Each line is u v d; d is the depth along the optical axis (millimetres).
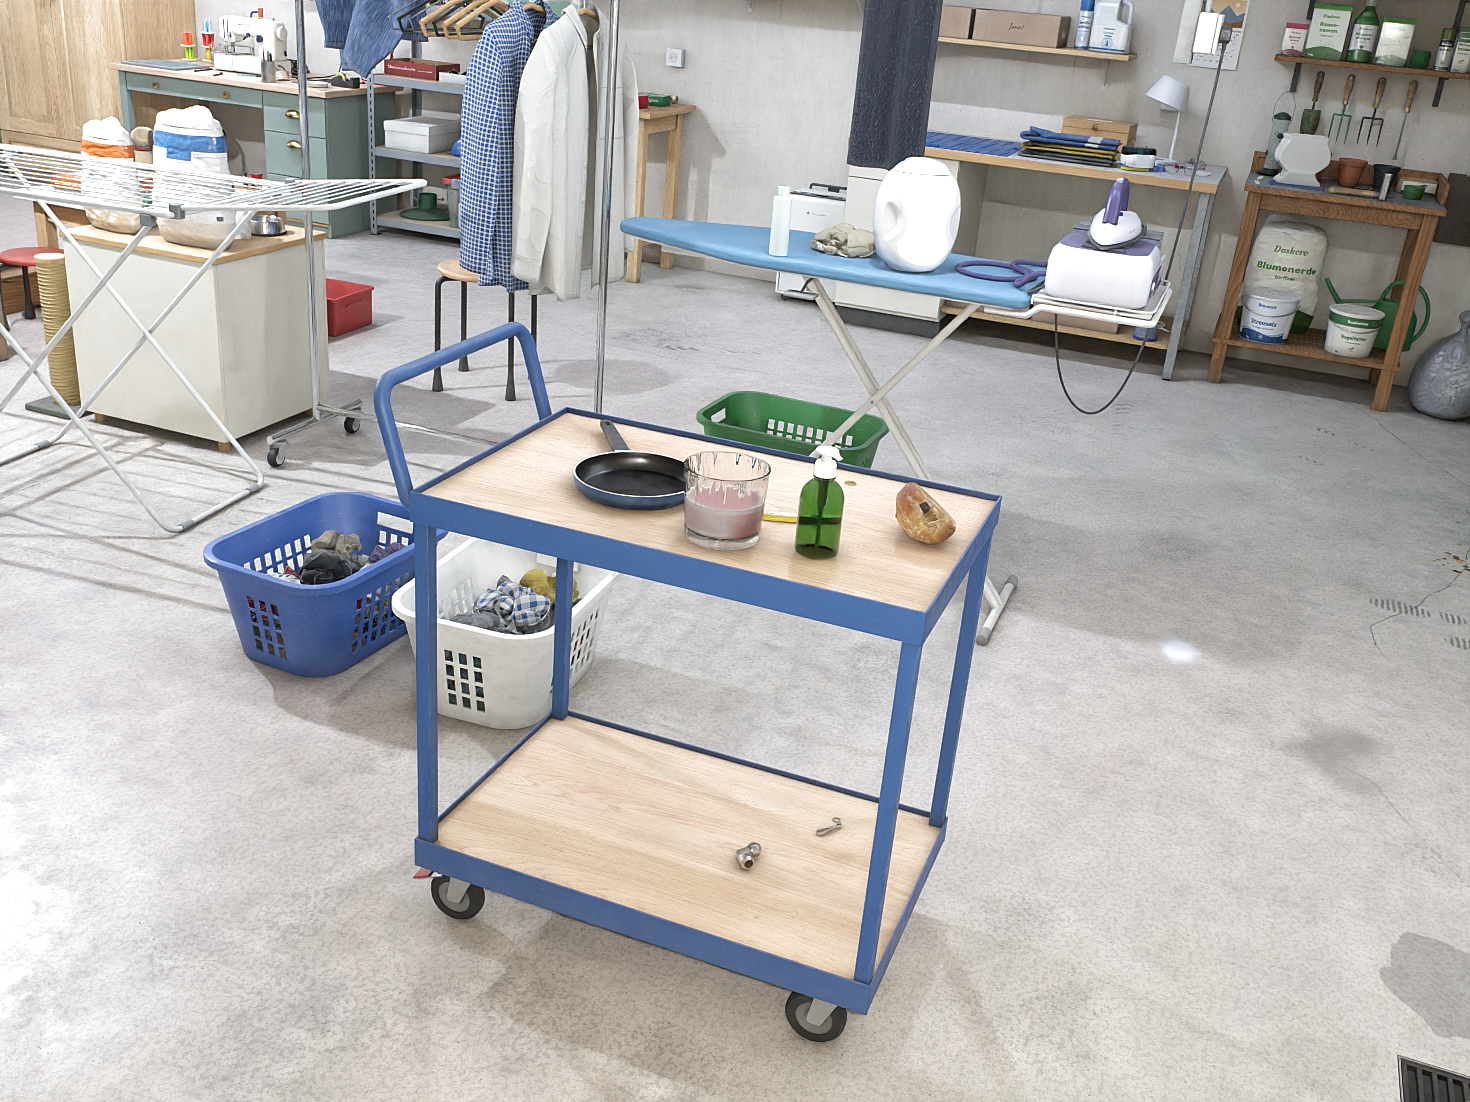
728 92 7039
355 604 3109
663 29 7051
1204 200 5783
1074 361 6276
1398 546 4453
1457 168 5971
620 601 3630
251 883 2463
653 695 3192
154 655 3178
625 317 6360
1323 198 5695
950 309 6370
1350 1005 2397
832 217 6652
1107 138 5993
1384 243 6175
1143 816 2890
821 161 6985
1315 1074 2237
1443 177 5844
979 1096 2135
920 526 2031
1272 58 6087
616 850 2348
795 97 6922
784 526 2087
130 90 7558
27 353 5162
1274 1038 2306
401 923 2397
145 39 7739
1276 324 5978
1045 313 6262
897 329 6507
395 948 2338
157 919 2357
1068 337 6686
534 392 2469
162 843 2547
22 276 5630
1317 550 4364
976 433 5187
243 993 2212
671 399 5273
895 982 2359
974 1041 2244
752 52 6924
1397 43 5780
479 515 2037
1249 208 5830
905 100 4096
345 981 2256
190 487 4106
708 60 7020
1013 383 5859
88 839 2541
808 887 2297
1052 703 3308
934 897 2583
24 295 5659
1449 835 2917
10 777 2698
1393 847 2858
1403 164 6041
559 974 2311
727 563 1945
